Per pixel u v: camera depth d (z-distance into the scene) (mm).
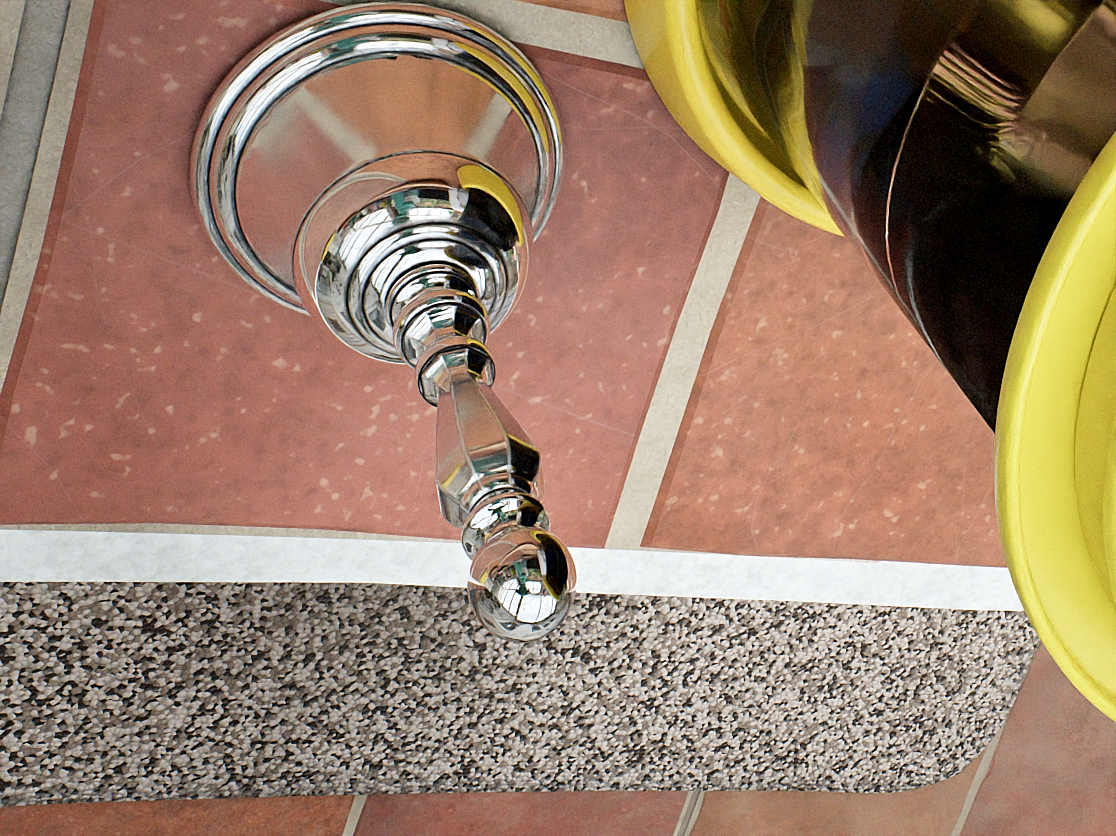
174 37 271
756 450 346
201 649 1031
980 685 1293
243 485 307
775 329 335
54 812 1050
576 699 1154
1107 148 163
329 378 304
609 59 300
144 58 270
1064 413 175
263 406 302
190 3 269
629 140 307
